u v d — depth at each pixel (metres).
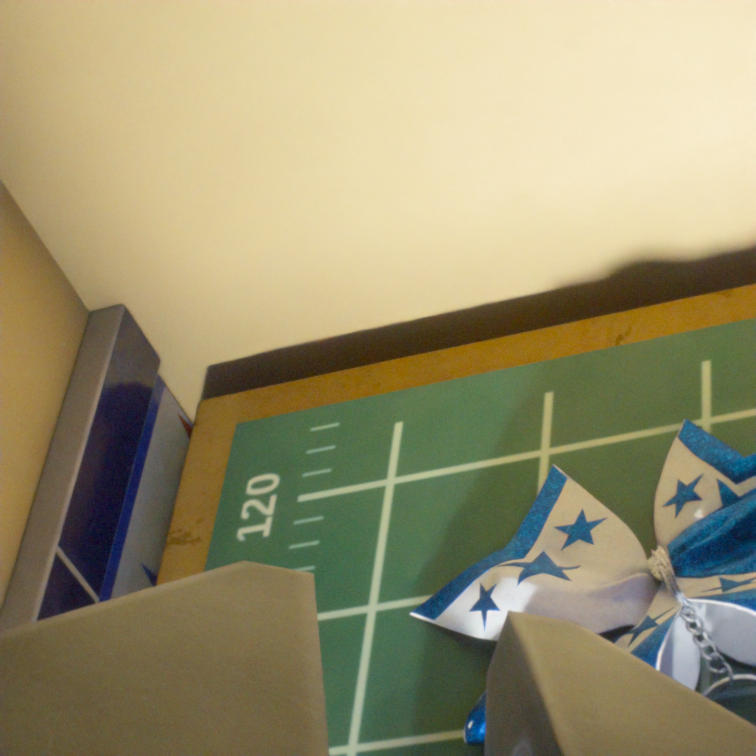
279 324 0.693
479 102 0.615
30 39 0.615
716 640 0.529
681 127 0.614
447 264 0.665
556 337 0.646
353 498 0.625
